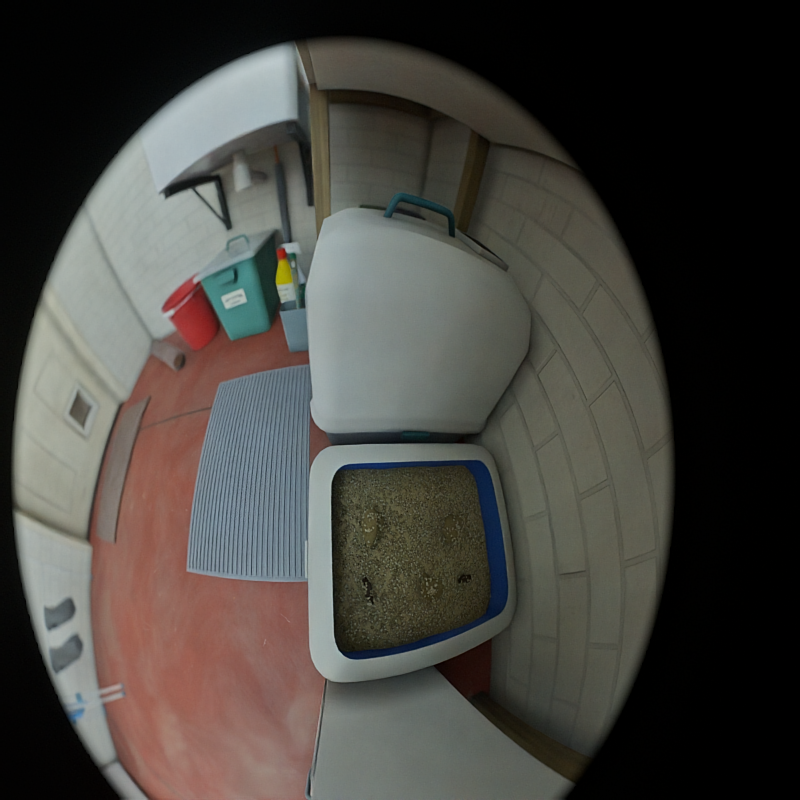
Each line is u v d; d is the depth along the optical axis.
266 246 0.494
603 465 0.084
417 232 0.152
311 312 0.212
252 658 0.325
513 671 0.217
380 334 0.217
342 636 0.320
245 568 0.389
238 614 0.358
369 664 0.235
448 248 0.149
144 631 0.291
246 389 0.566
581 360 0.105
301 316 0.509
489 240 0.230
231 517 0.430
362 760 0.109
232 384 0.580
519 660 0.211
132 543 0.381
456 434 0.421
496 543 0.338
